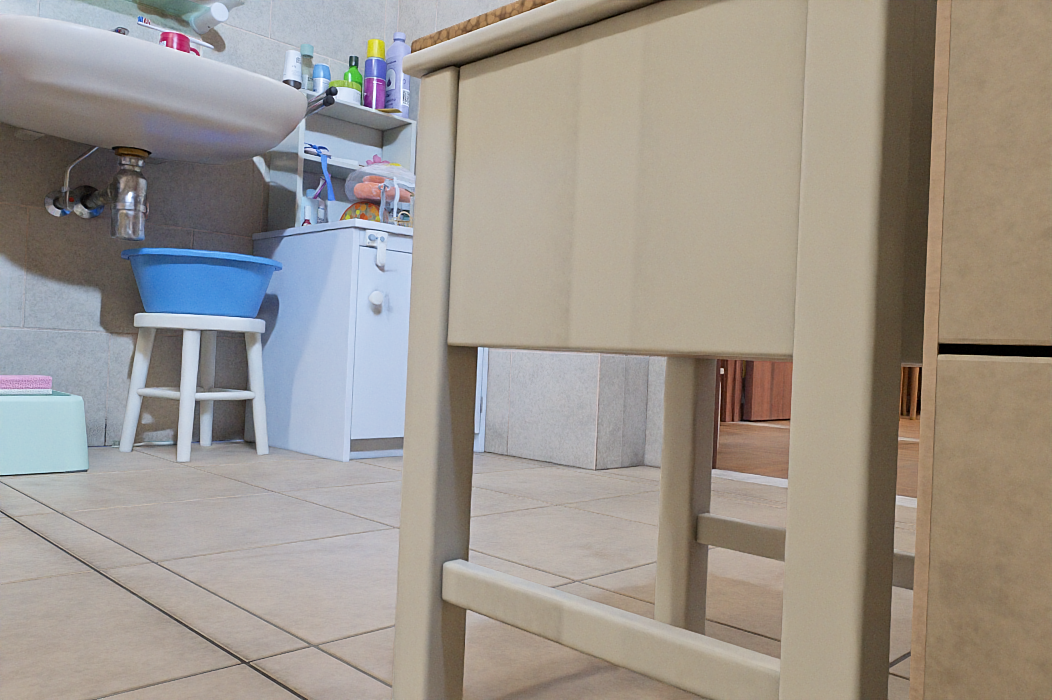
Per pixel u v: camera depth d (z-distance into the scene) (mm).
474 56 509
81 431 1513
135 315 1748
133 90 1428
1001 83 286
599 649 431
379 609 789
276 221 2095
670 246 404
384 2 2368
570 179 452
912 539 1229
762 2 374
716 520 710
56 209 1777
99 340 1855
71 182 1806
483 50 498
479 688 613
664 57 411
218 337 2050
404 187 2068
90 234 1836
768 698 364
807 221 350
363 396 1815
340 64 2272
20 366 1746
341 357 1800
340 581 877
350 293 1785
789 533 350
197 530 1082
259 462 1725
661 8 413
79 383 1828
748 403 3593
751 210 374
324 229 1860
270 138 1651
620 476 1752
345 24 2280
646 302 413
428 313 526
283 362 1974
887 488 344
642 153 418
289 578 879
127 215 1623
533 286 469
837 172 341
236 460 1737
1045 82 277
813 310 346
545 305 462
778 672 362
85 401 1837
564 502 1410
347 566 938
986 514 284
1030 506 275
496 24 483
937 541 295
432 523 518
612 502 1431
